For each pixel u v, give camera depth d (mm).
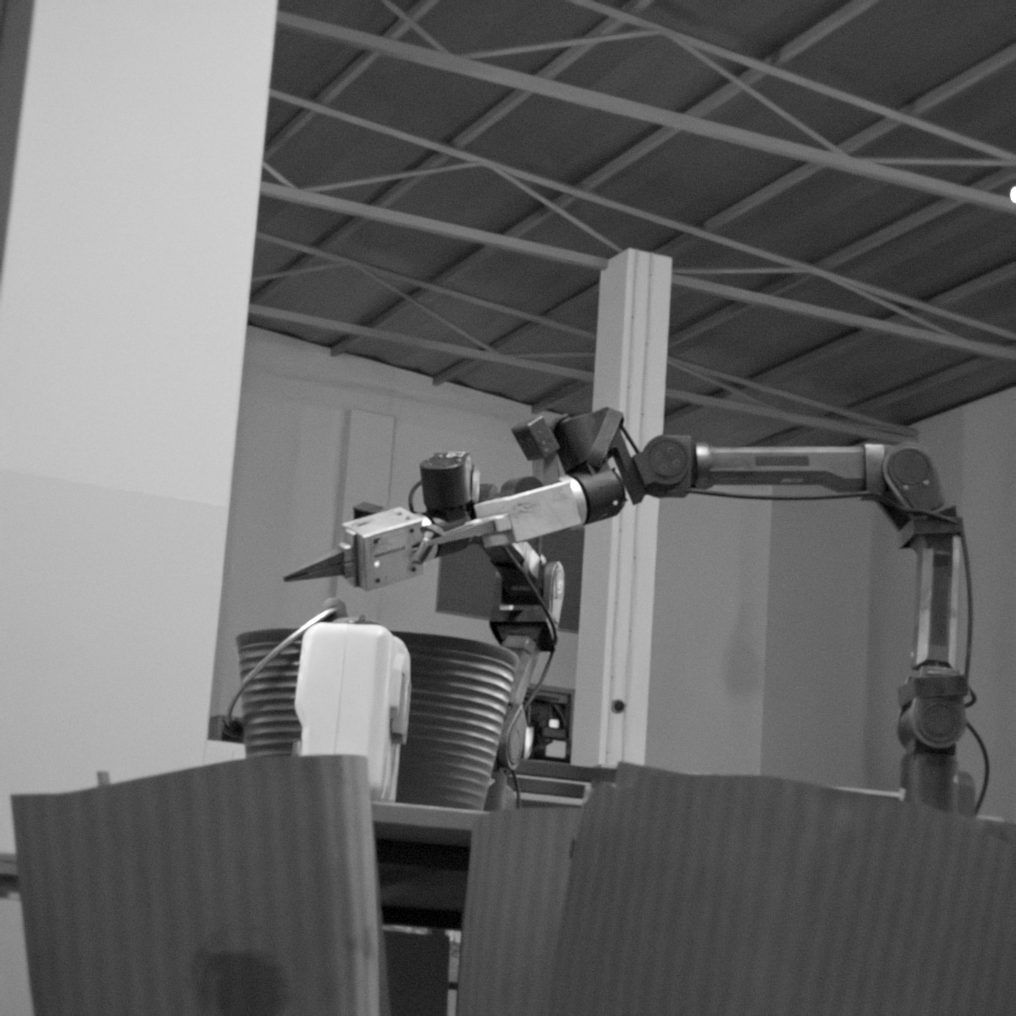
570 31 17538
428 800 2611
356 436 25107
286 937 815
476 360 24797
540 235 21479
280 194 18822
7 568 4625
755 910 724
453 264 22556
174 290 4875
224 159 4974
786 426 25730
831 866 724
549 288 22815
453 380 25942
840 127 18475
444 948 2901
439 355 25205
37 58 4836
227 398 4883
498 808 3033
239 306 4931
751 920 725
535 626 3214
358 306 23993
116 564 4720
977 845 761
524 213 21104
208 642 4773
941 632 2656
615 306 19749
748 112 18464
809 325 22673
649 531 19307
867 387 24180
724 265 21567
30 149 4795
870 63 17358
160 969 806
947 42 16899
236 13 5046
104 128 4872
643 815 767
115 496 4744
